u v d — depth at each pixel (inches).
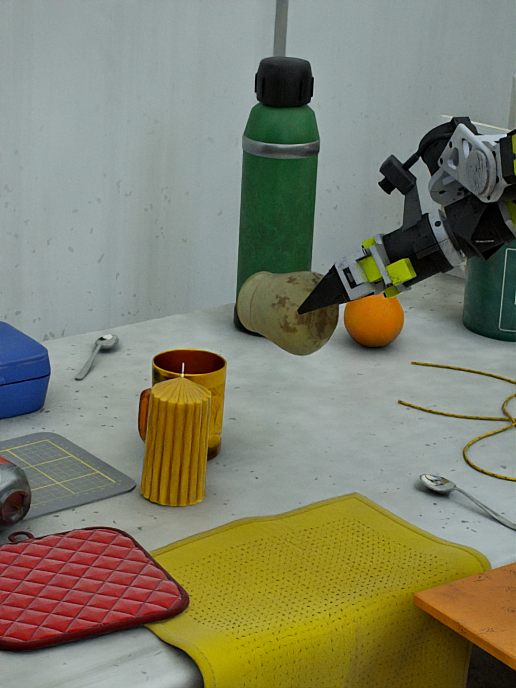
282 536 68.59
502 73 108.62
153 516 69.89
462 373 86.40
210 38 94.35
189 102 94.74
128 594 62.65
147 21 91.56
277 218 87.59
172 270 97.50
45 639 59.73
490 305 90.78
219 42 94.77
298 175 87.10
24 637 59.76
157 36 92.21
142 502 71.04
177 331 90.09
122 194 93.94
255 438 77.67
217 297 100.00
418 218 69.36
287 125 86.26
